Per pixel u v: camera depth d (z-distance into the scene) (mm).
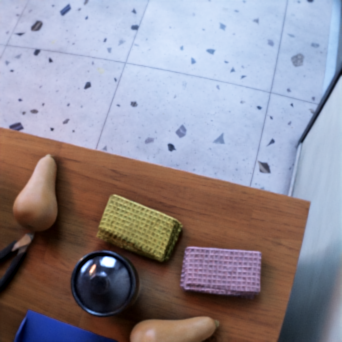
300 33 1670
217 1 1747
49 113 1687
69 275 614
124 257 564
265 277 586
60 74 1729
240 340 567
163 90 1660
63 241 628
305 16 1690
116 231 597
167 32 1728
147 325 533
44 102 1702
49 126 1672
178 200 627
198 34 1711
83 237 626
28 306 608
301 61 1637
